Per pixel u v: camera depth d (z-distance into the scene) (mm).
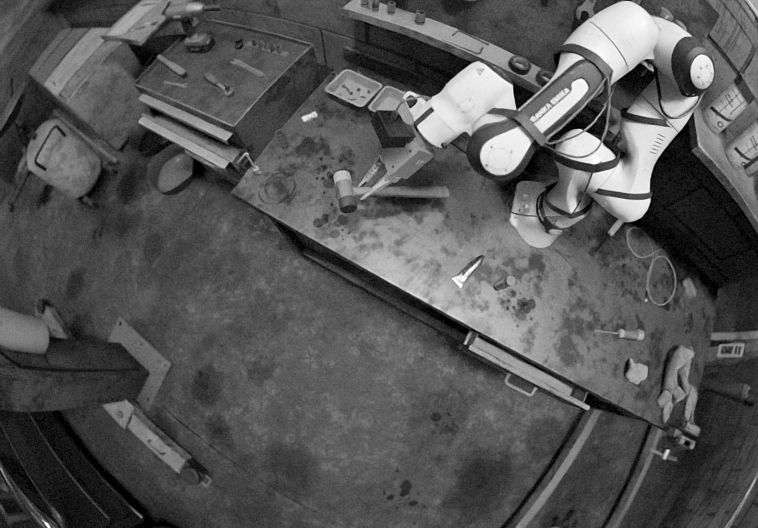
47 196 1860
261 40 1059
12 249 1718
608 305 856
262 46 1038
